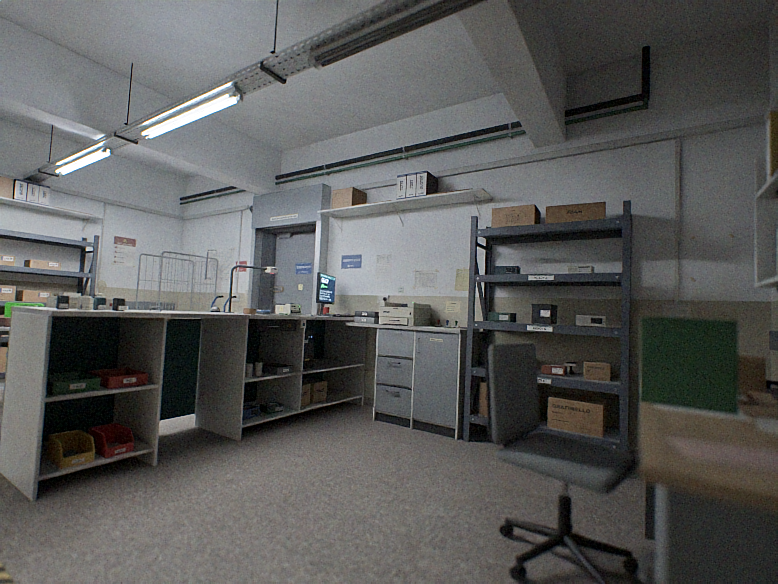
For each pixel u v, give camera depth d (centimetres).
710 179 275.4
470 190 342.4
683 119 286.3
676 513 72.1
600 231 307.4
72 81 331.1
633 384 292.3
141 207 591.6
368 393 423.3
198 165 426.9
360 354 427.4
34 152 488.8
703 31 276.8
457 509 204.1
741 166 266.7
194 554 157.4
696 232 277.8
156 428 241.5
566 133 330.2
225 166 454.7
